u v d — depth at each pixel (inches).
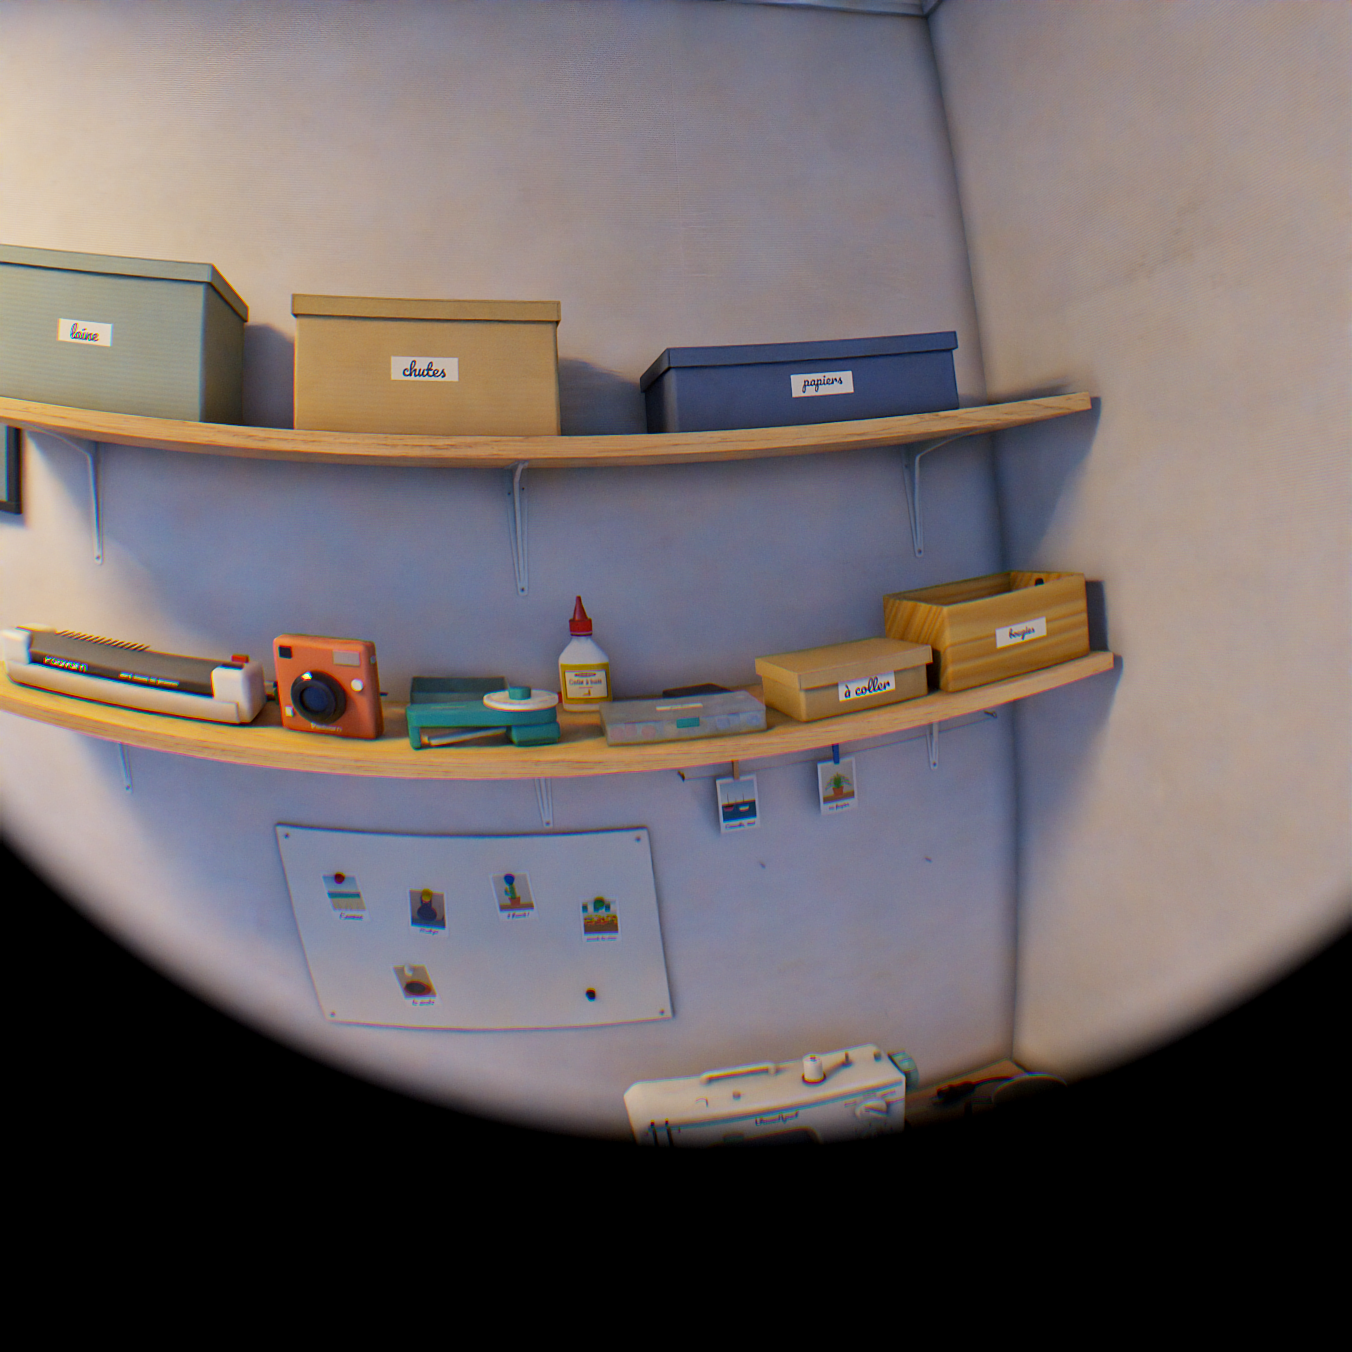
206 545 36.94
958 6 56.68
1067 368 43.96
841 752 40.88
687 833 37.13
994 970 35.73
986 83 53.29
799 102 55.60
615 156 51.19
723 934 34.65
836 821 39.03
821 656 36.67
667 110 53.11
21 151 41.11
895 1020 33.23
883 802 40.01
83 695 25.45
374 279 44.96
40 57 43.39
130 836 28.09
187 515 37.23
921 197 55.30
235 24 47.91
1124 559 37.40
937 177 56.15
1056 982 32.04
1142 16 39.48
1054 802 38.01
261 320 42.37
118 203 42.10
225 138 45.34
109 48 45.02
